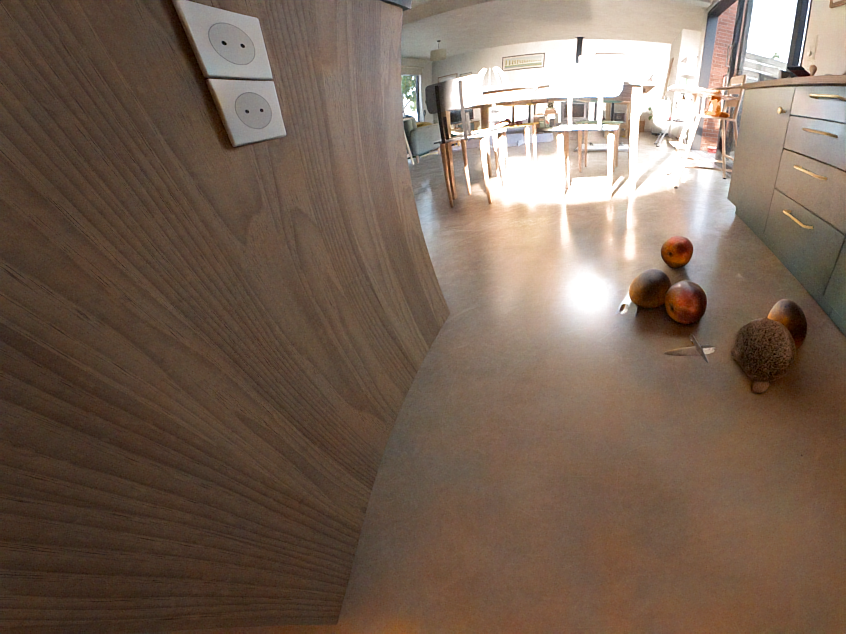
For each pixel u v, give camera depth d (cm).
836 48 115.2
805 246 100.1
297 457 13.6
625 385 65.3
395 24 24.3
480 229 124.4
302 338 19.2
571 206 160.0
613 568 33.8
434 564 23.9
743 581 34.2
